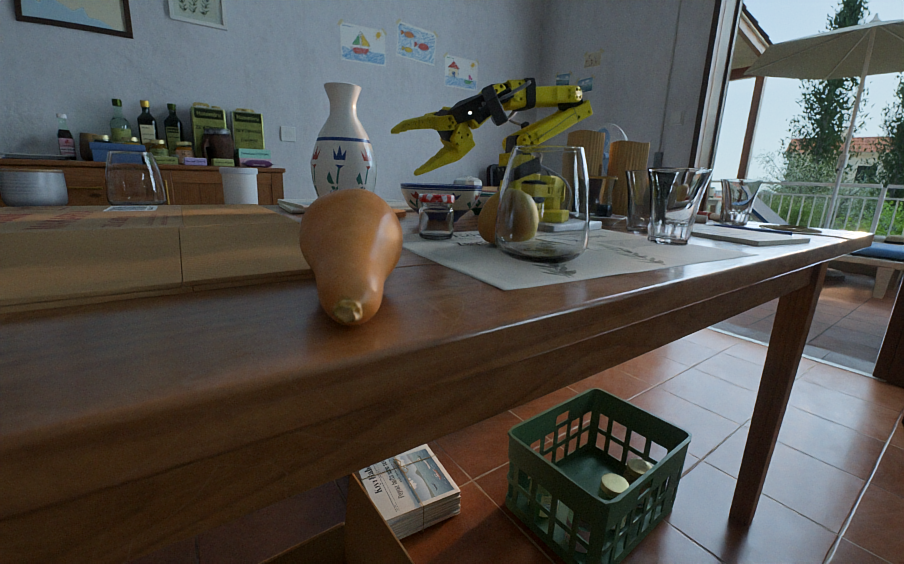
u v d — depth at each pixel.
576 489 0.818
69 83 1.729
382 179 2.688
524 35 3.105
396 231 0.255
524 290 0.281
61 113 1.735
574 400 1.139
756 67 4.168
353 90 0.618
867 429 1.400
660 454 1.238
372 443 0.258
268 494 0.224
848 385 1.722
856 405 1.559
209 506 0.206
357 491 0.679
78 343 0.170
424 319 0.217
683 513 1.014
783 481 1.136
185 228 0.439
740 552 0.907
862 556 0.898
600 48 2.796
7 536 0.160
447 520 0.972
